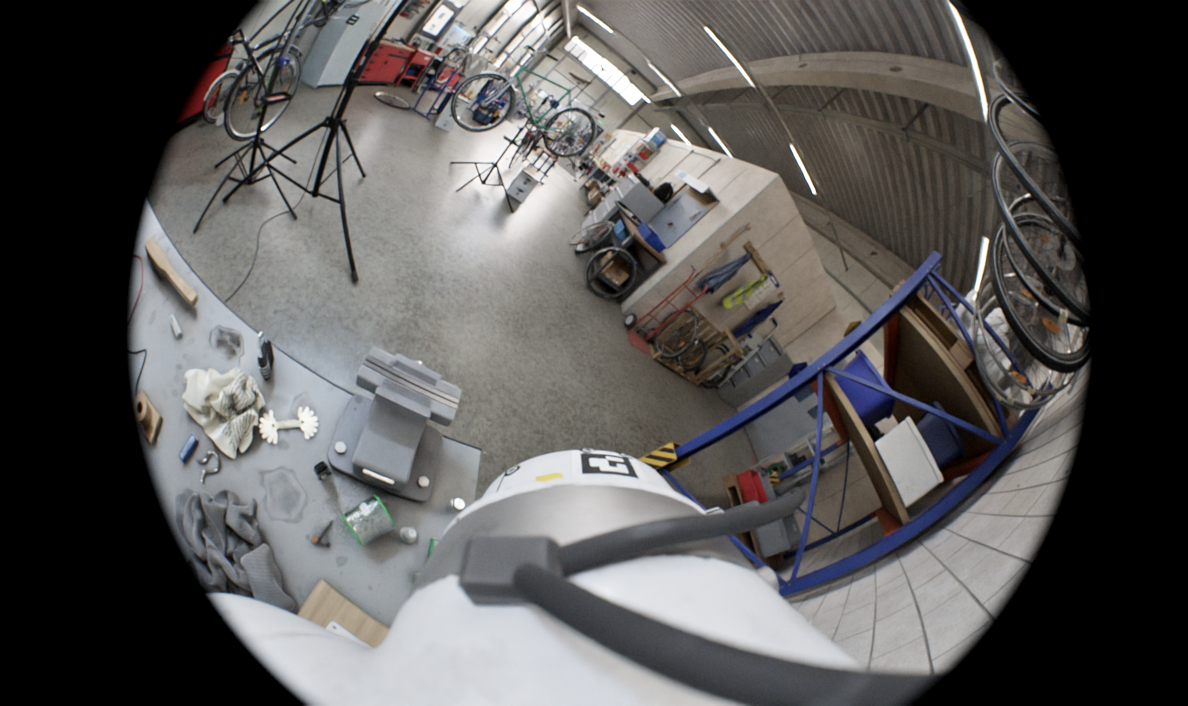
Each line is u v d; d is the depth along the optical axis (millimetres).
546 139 2693
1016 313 227
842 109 3514
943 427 692
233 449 114
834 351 1270
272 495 143
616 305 3723
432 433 390
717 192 3322
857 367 1242
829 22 1769
